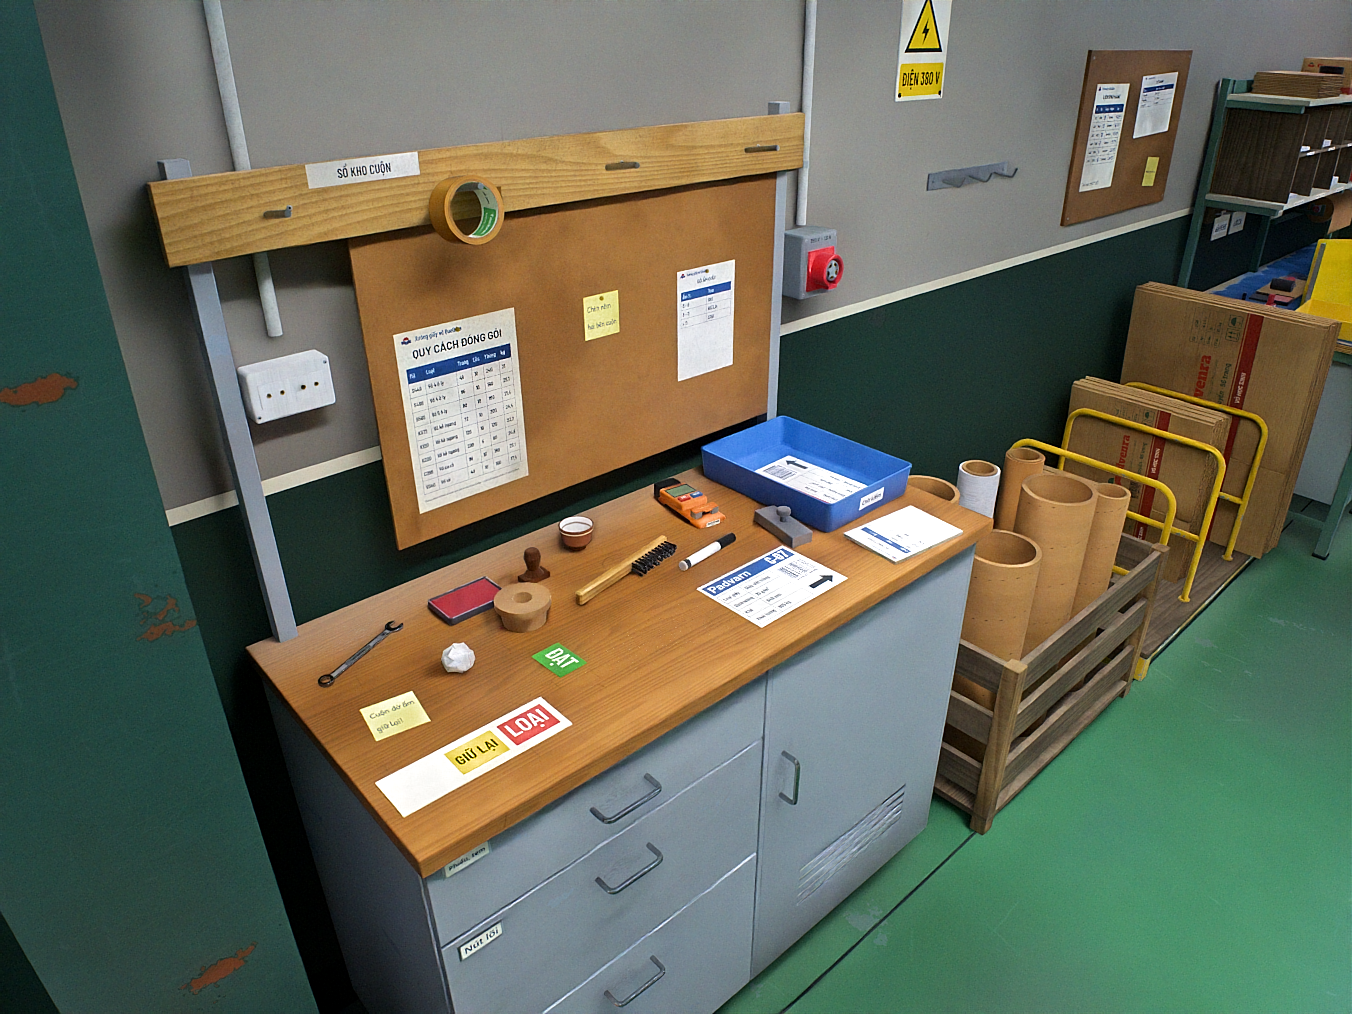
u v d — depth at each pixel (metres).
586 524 1.663
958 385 2.623
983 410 2.776
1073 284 2.896
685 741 1.346
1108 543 2.388
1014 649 2.161
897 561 1.596
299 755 1.399
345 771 1.164
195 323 1.183
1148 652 2.714
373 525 1.506
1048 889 2.092
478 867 1.140
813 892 1.841
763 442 2.003
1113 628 2.406
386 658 1.371
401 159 1.248
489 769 1.165
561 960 1.332
